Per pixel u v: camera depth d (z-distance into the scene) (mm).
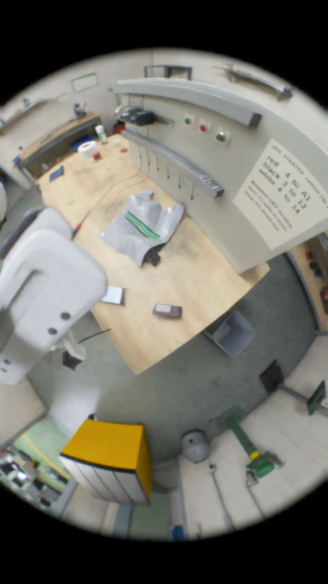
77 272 89
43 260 73
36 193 1718
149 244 592
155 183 679
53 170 754
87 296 100
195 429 1358
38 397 1322
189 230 680
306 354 1412
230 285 654
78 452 669
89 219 687
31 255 67
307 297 1543
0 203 104
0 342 74
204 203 524
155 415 1386
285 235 293
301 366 1334
